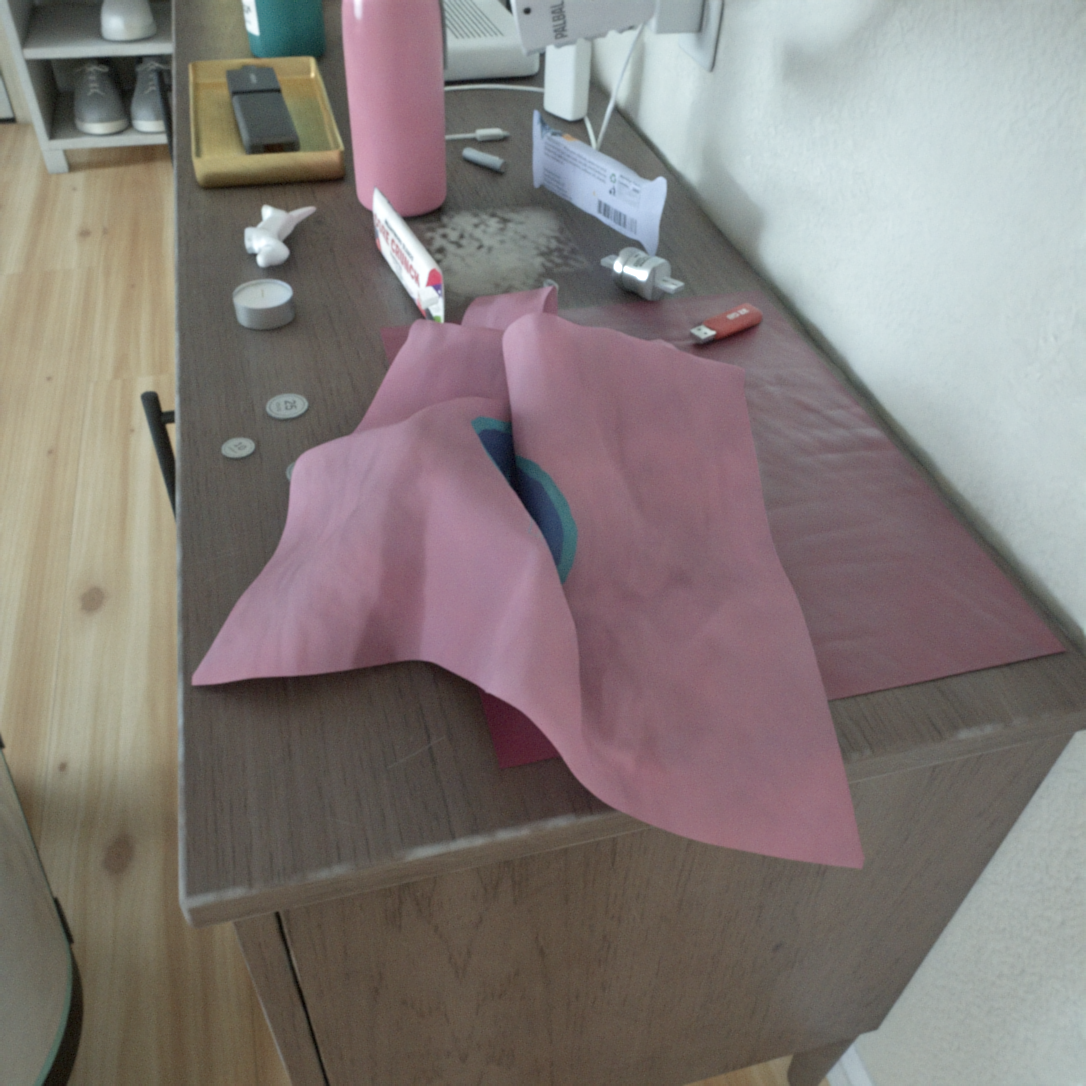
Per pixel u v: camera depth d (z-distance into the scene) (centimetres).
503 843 40.0
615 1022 59.7
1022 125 48.4
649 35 90.7
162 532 131.7
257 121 85.6
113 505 135.2
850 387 64.1
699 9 77.5
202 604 48.0
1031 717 45.1
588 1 54.9
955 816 52.7
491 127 93.7
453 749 42.5
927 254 56.9
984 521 55.6
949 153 53.8
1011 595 50.6
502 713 43.9
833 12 62.3
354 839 39.2
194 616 47.4
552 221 79.8
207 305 68.2
